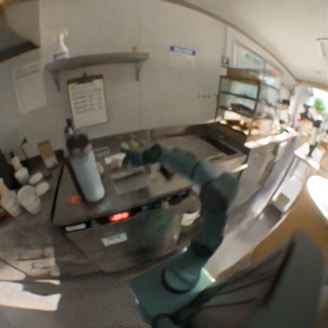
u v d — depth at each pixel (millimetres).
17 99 508
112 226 532
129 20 526
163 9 527
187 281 340
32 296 571
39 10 277
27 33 259
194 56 803
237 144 970
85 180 415
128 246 684
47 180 618
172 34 661
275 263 115
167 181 594
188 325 168
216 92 1051
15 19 163
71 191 533
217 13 589
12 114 534
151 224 637
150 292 366
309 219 423
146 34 618
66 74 588
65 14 362
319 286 53
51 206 477
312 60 643
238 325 63
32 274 611
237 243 1117
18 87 475
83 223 459
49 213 446
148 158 464
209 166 329
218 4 474
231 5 446
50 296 635
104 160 742
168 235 794
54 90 606
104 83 716
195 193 680
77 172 396
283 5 259
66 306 607
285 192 1309
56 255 579
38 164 755
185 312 236
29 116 604
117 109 842
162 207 597
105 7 423
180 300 336
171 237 833
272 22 452
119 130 928
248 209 1462
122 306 701
